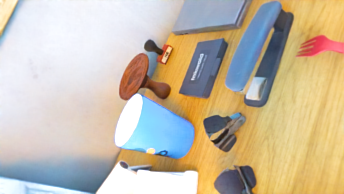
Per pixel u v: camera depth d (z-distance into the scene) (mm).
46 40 535
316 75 306
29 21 515
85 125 597
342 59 289
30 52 522
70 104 574
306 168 274
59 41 548
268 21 337
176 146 404
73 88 574
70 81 569
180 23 591
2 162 516
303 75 320
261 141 330
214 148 389
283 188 285
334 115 273
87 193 580
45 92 544
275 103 336
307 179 269
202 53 481
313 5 349
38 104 540
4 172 520
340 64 289
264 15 345
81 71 579
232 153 359
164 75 602
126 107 440
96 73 597
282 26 358
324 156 265
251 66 324
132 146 377
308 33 338
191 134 419
